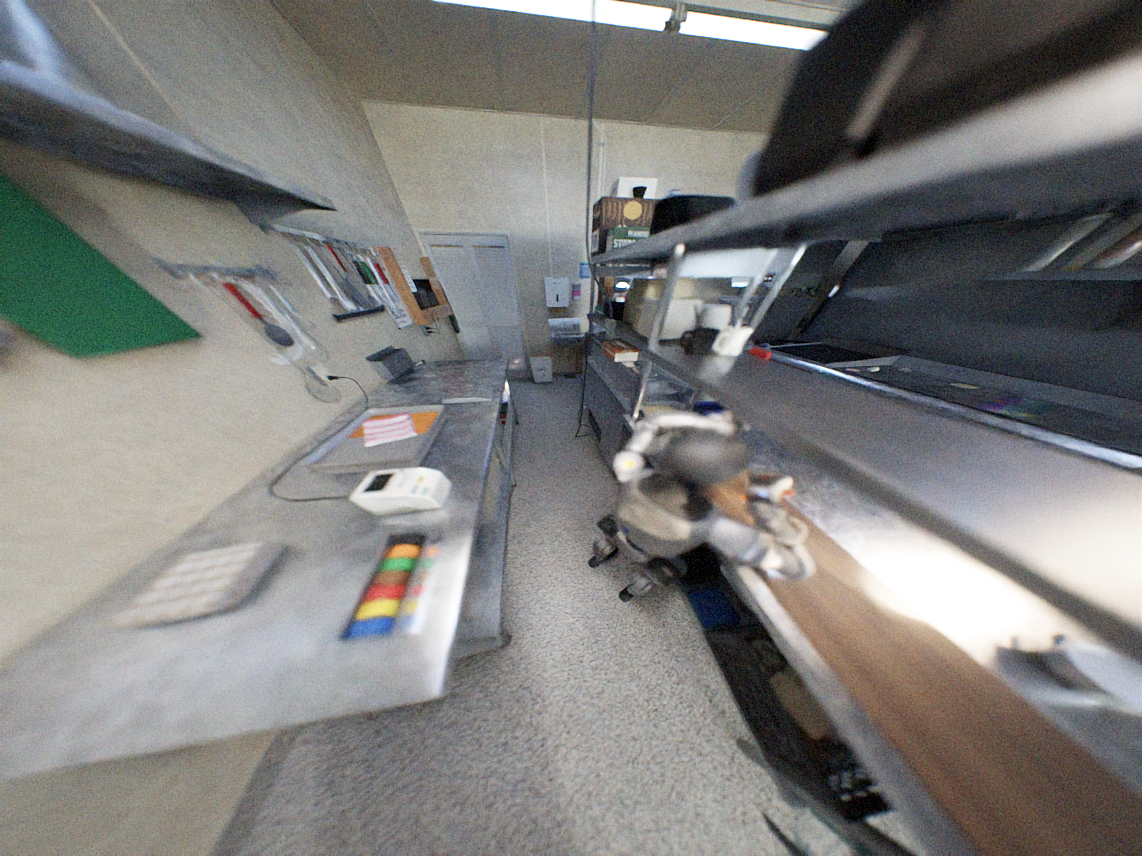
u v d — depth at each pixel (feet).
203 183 2.489
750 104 5.709
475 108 5.855
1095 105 0.520
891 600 1.595
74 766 1.035
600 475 6.179
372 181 5.635
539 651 3.238
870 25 0.804
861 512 2.214
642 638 3.358
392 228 6.232
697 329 2.327
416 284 7.094
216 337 2.449
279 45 3.676
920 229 5.411
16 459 1.450
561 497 5.548
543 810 2.265
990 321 4.860
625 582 3.982
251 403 2.663
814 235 1.873
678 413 1.872
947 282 5.289
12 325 1.494
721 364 2.244
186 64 2.527
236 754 2.170
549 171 6.863
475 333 10.271
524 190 7.092
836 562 1.810
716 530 1.345
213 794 2.008
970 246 4.958
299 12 3.769
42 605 1.463
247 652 1.353
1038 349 4.438
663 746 2.578
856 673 1.297
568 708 2.806
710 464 1.039
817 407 1.478
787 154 1.099
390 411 3.505
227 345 2.528
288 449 2.973
